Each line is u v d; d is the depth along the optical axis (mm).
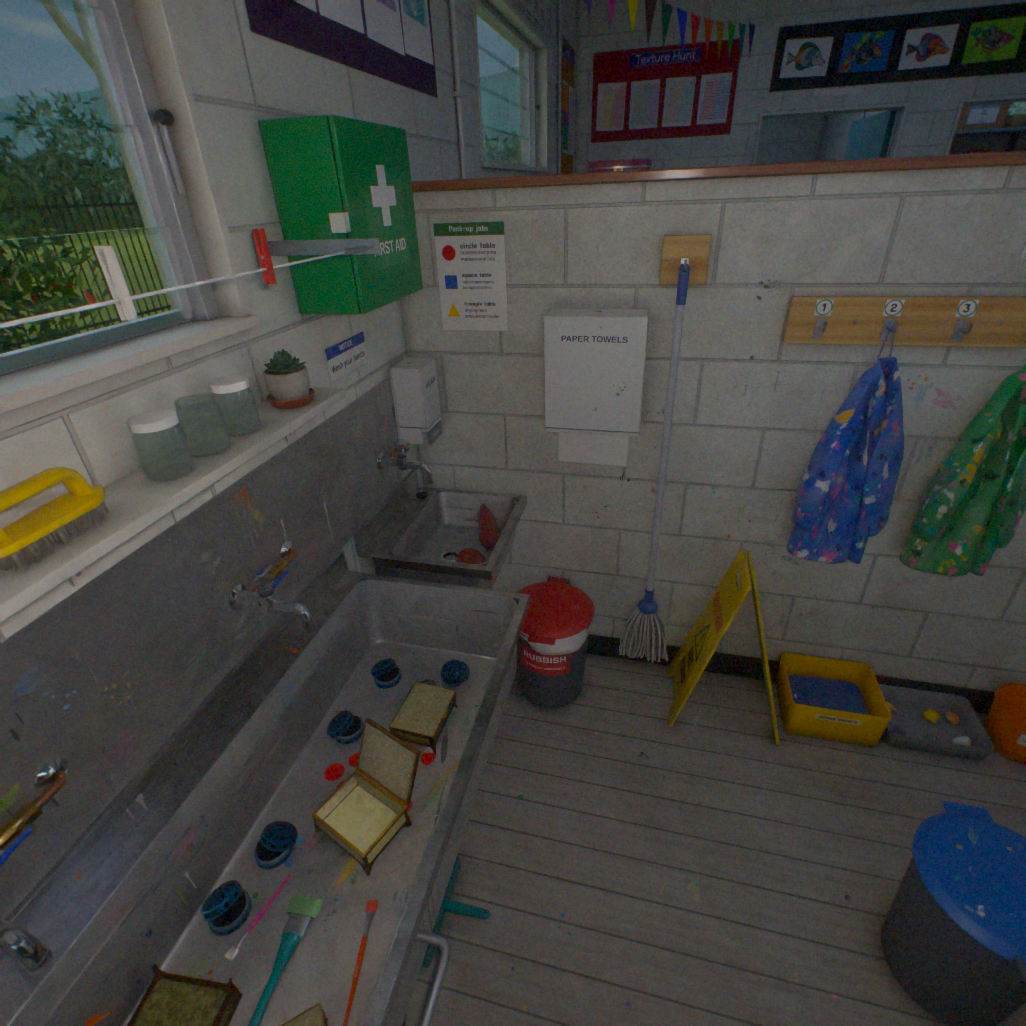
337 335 1412
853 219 1351
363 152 1152
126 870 873
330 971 927
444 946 836
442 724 1308
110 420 840
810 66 3869
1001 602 1731
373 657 1553
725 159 4246
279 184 1126
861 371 1510
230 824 1081
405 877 1050
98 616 848
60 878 816
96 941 823
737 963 1344
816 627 1939
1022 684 1821
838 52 3801
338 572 1497
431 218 1588
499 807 1706
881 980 1305
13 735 745
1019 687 1825
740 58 3941
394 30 1533
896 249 1359
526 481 1937
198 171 962
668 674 2141
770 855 1555
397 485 1830
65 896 826
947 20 3602
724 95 4059
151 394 904
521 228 1543
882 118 4121
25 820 736
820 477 1548
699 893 1479
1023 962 1025
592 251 1527
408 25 1619
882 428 1501
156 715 970
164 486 831
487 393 1810
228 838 1078
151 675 953
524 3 2737
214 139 981
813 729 1855
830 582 1841
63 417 772
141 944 899
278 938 971
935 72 3733
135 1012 860
